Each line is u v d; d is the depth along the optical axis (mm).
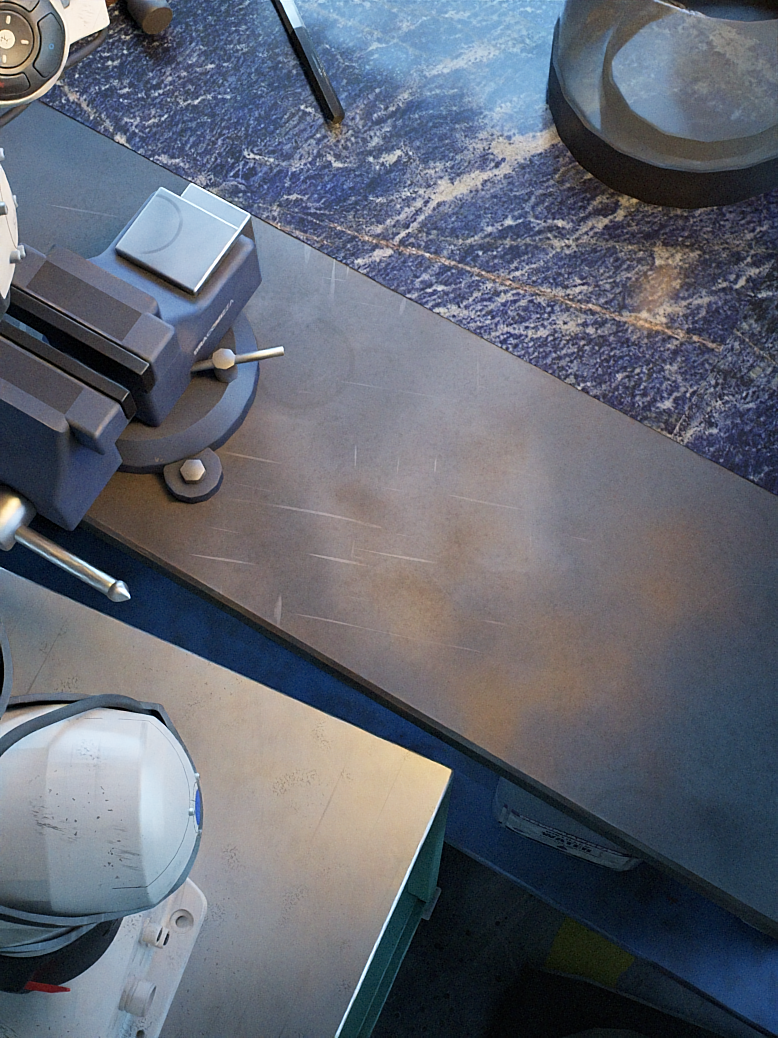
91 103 1282
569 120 1229
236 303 1160
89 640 1156
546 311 1214
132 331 1023
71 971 964
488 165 1259
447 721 1106
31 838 726
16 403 1007
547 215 1243
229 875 1097
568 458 1173
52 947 930
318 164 1261
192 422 1153
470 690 1113
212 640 1902
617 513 1158
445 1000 1949
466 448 1176
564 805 1093
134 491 1167
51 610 1164
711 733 1101
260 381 1197
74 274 1038
